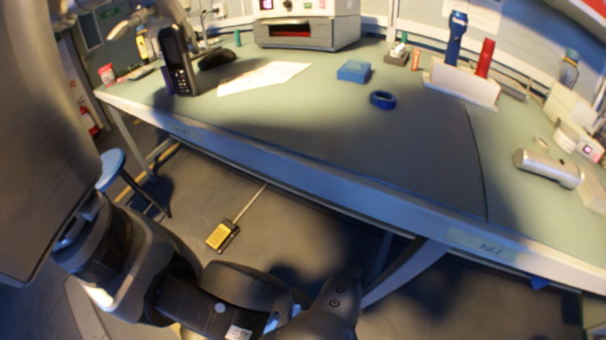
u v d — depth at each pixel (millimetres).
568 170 106
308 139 202
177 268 176
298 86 297
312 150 190
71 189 69
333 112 237
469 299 603
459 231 132
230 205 1102
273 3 402
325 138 202
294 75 333
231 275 182
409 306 658
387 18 552
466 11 387
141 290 124
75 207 75
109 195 1176
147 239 144
